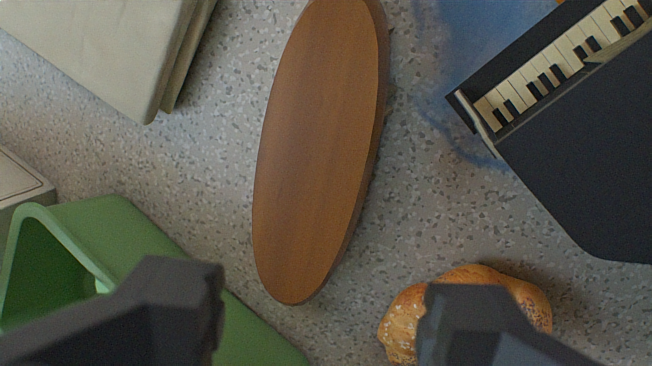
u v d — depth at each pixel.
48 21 0.208
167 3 0.182
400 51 0.185
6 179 0.269
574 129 0.106
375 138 0.166
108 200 0.249
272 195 0.185
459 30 0.173
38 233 0.230
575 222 0.113
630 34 0.116
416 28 0.179
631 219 0.108
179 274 0.066
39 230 0.229
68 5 0.200
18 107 0.279
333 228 0.181
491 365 0.061
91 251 0.208
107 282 0.198
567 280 0.194
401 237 0.215
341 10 0.150
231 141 0.228
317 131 0.169
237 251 0.252
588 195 0.110
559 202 0.113
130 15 0.189
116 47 0.198
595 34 0.126
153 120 0.221
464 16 0.171
